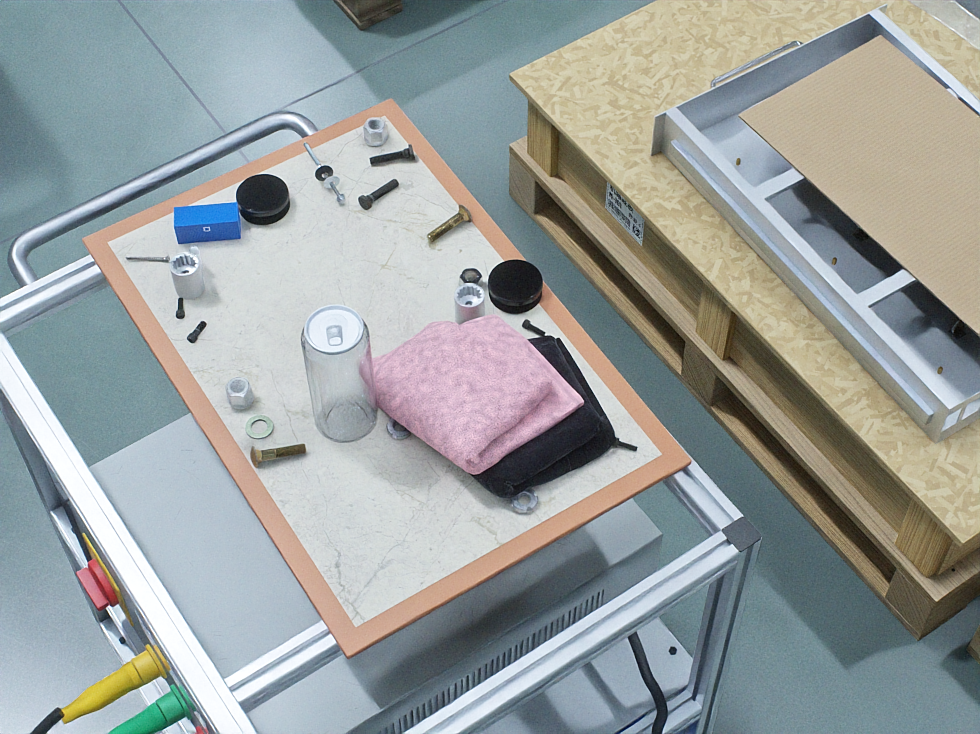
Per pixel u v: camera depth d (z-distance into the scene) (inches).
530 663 60.48
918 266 93.67
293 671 60.46
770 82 105.02
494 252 71.19
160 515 72.10
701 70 107.69
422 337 66.50
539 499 64.08
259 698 60.54
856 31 106.41
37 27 127.27
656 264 105.32
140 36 126.65
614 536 71.40
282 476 64.74
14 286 112.69
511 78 107.65
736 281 97.63
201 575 70.40
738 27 109.98
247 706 60.36
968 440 91.14
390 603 61.53
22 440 75.95
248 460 65.17
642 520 71.85
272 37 126.52
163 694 75.46
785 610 98.33
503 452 63.28
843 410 92.33
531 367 64.07
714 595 67.33
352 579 62.11
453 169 118.65
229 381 66.12
